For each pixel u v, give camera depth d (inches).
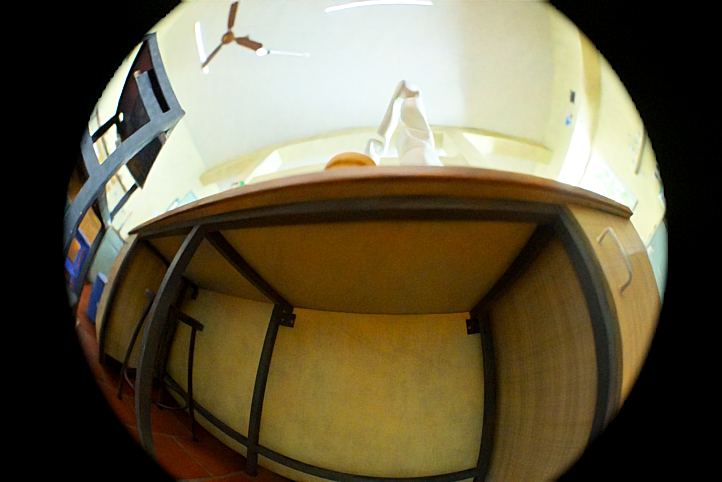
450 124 75.73
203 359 22.39
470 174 8.69
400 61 54.84
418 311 24.75
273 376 21.53
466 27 32.47
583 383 3.07
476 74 51.44
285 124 82.54
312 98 71.69
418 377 20.08
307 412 17.97
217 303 30.67
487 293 19.24
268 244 15.47
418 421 15.98
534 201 8.85
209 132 79.70
